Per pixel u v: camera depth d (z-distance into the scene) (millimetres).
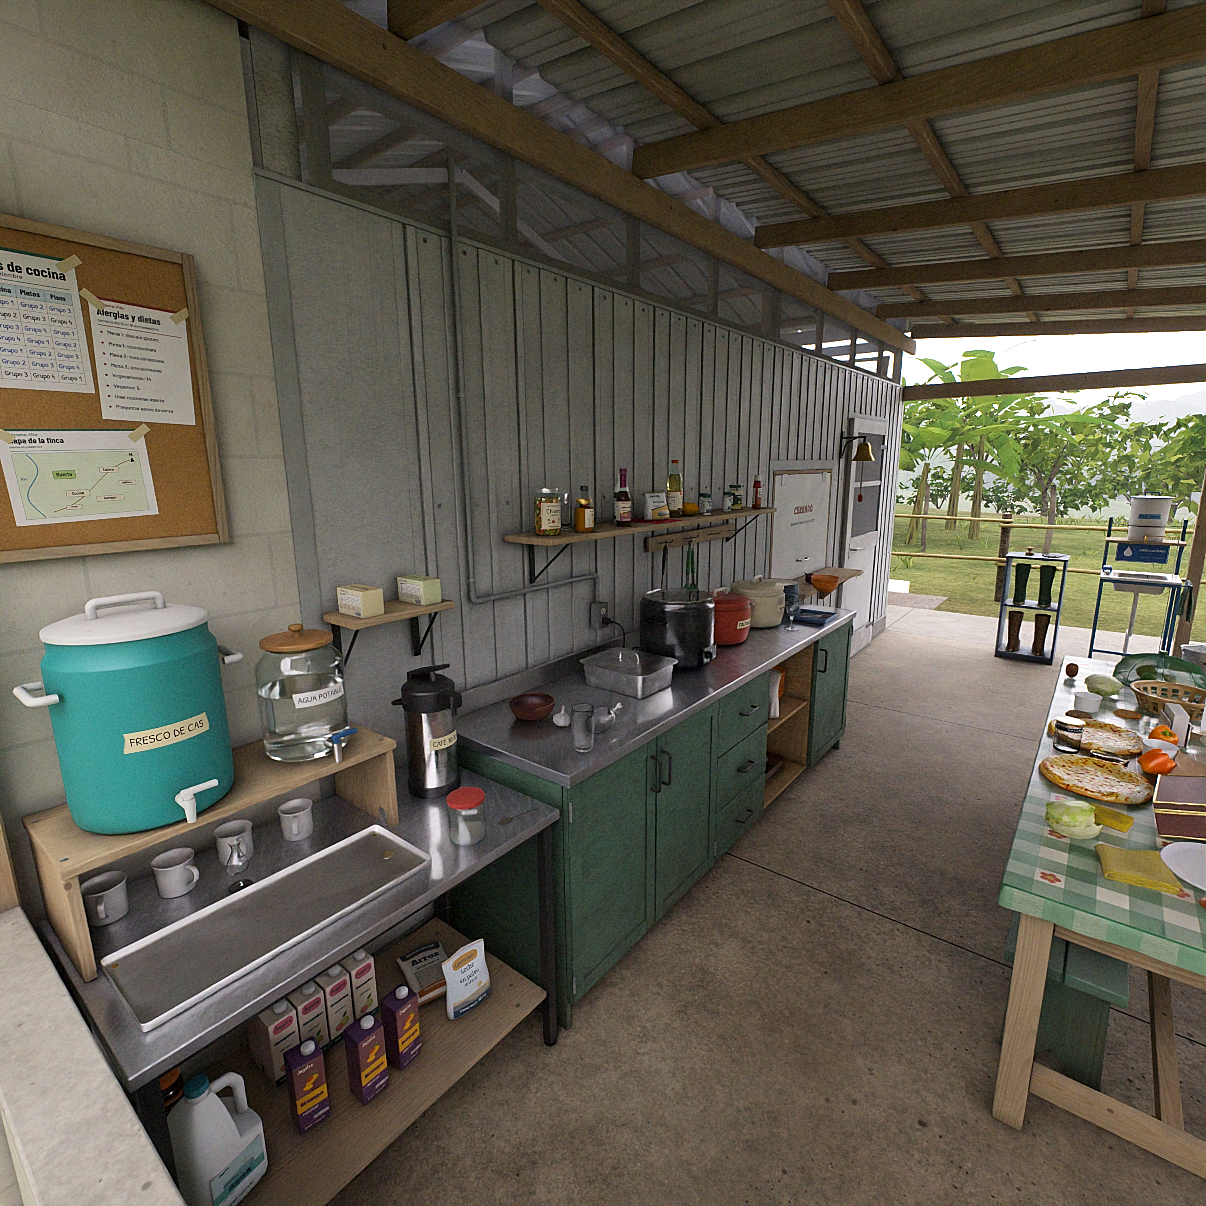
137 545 1446
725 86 2227
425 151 4891
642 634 2794
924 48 1951
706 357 3331
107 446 1385
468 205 5954
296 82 3135
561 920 1967
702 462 3414
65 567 1375
